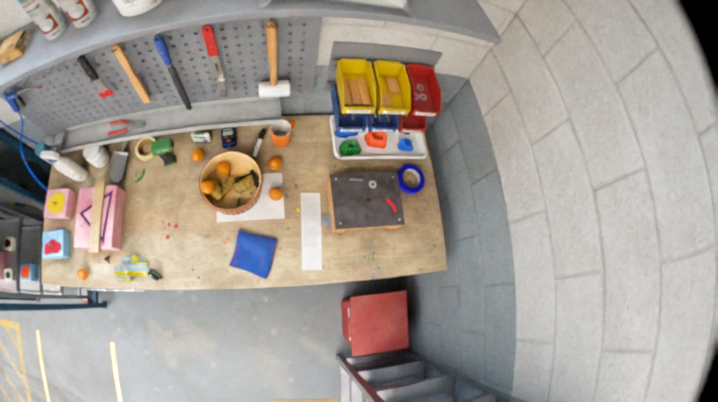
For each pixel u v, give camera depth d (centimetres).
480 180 100.6
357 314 153.3
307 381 185.5
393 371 143.7
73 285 110.7
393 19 47.8
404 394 110.2
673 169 16.5
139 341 190.6
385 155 121.2
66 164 104.4
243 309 196.1
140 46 74.9
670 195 18.3
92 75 76.5
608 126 36.2
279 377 186.3
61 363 184.2
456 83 101.4
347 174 110.9
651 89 18.2
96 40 46.5
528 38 56.8
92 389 180.8
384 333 150.8
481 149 97.3
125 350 188.9
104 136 110.3
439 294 138.7
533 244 71.4
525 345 70.4
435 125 132.0
